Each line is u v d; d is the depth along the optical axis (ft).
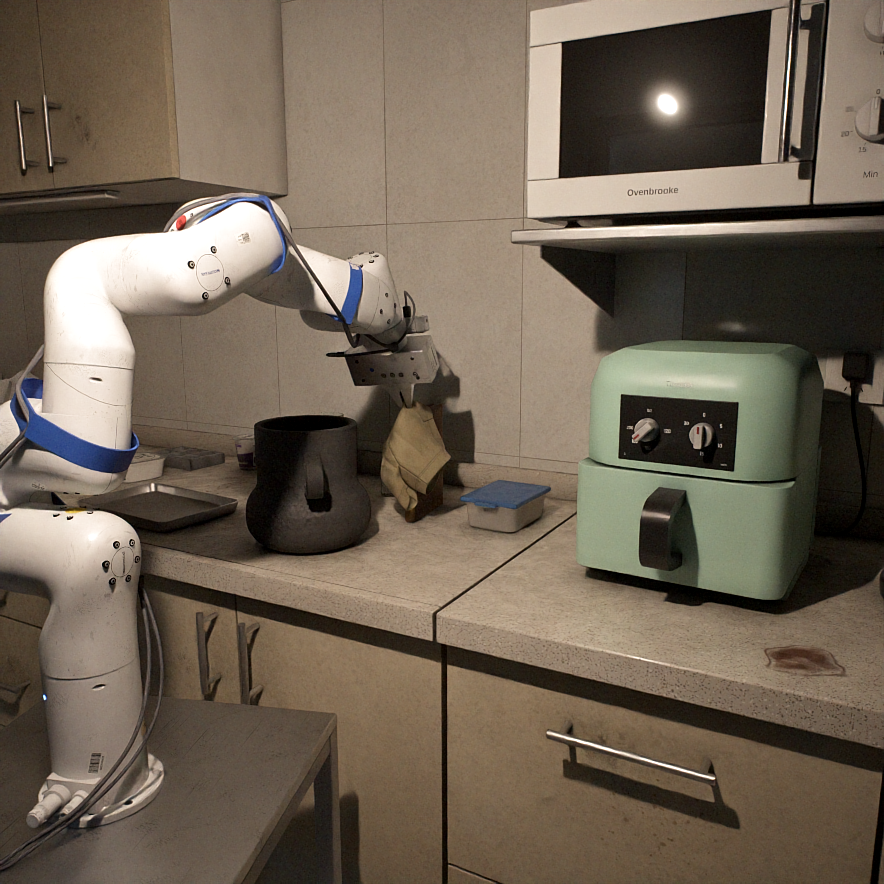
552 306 4.847
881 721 2.495
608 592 3.461
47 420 2.512
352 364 4.206
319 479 3.703
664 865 3.031
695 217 3.377
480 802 3.399
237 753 3.069
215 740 3.158
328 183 5.471
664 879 3.041
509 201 4.864
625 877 3.122
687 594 3.436
